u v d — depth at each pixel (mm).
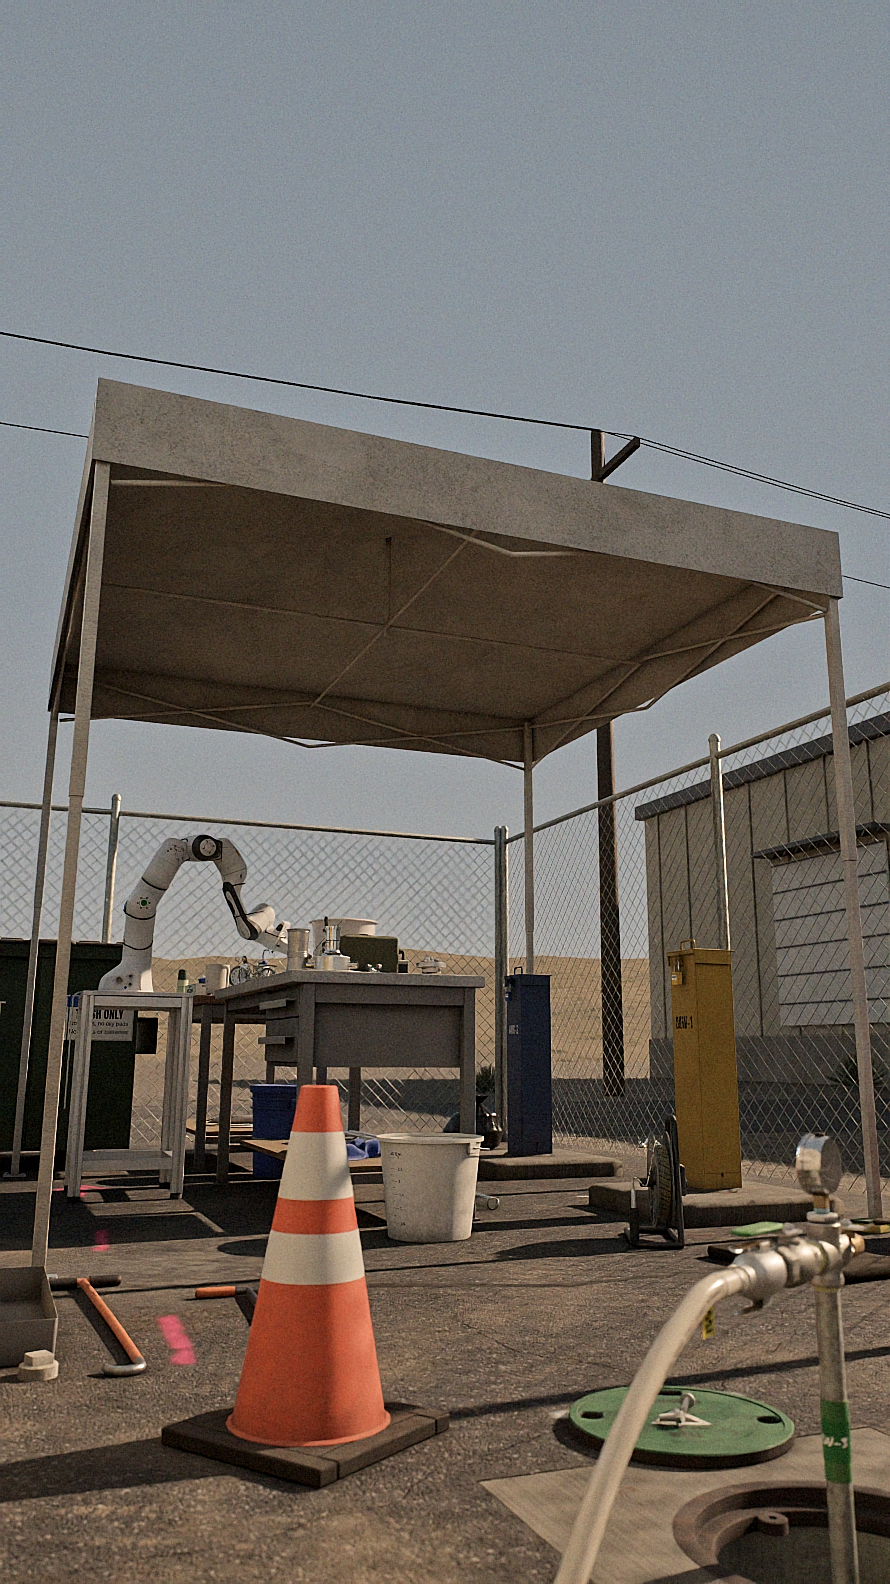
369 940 3840
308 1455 1407
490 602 4874
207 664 5386
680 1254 2979
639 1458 1452
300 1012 3518
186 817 6509
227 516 4041
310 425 3260
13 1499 1320
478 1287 2540
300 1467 1375
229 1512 1287
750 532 3785
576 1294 2472
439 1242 3142
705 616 4656
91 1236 3210
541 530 3479
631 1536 1229
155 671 5426
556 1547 1201
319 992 3537
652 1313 2295
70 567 3872
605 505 3588
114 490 3700
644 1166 5346
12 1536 1219
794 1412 1661
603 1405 1637
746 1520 1326
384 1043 3618
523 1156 4989
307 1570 1143
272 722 5622
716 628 4574
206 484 3132
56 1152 5611
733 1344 2052
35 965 4950
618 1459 928
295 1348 1489
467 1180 3205
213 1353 1968
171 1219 3548
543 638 5094
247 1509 1295
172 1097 4442
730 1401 1659
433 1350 1997
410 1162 3169
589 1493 912
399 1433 1491
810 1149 1291
